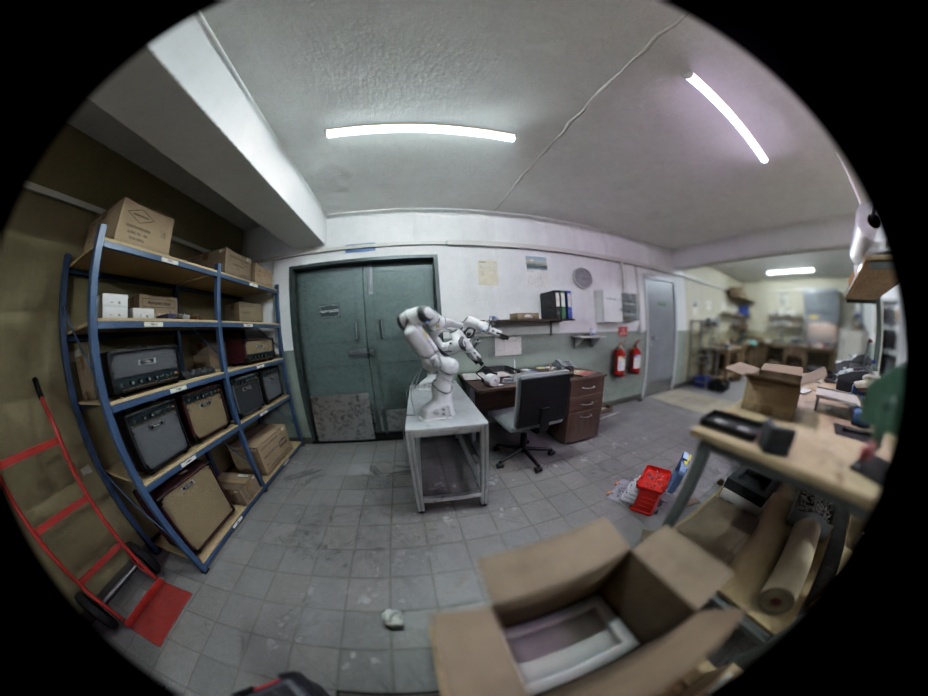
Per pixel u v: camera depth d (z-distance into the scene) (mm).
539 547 479
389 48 330
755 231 1151
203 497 784
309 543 927
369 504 1341
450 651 200
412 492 1486
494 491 1443
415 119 857
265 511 1125
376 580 736
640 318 2645
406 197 1831
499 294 2317
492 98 684
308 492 1415
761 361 3012
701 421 487
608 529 486
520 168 1378
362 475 1699
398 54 373
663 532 388
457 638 235
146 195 552
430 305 2332
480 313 2317
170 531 453
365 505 1328
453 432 1193
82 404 327
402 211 2045
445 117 852
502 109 766
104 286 473
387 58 390
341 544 958
